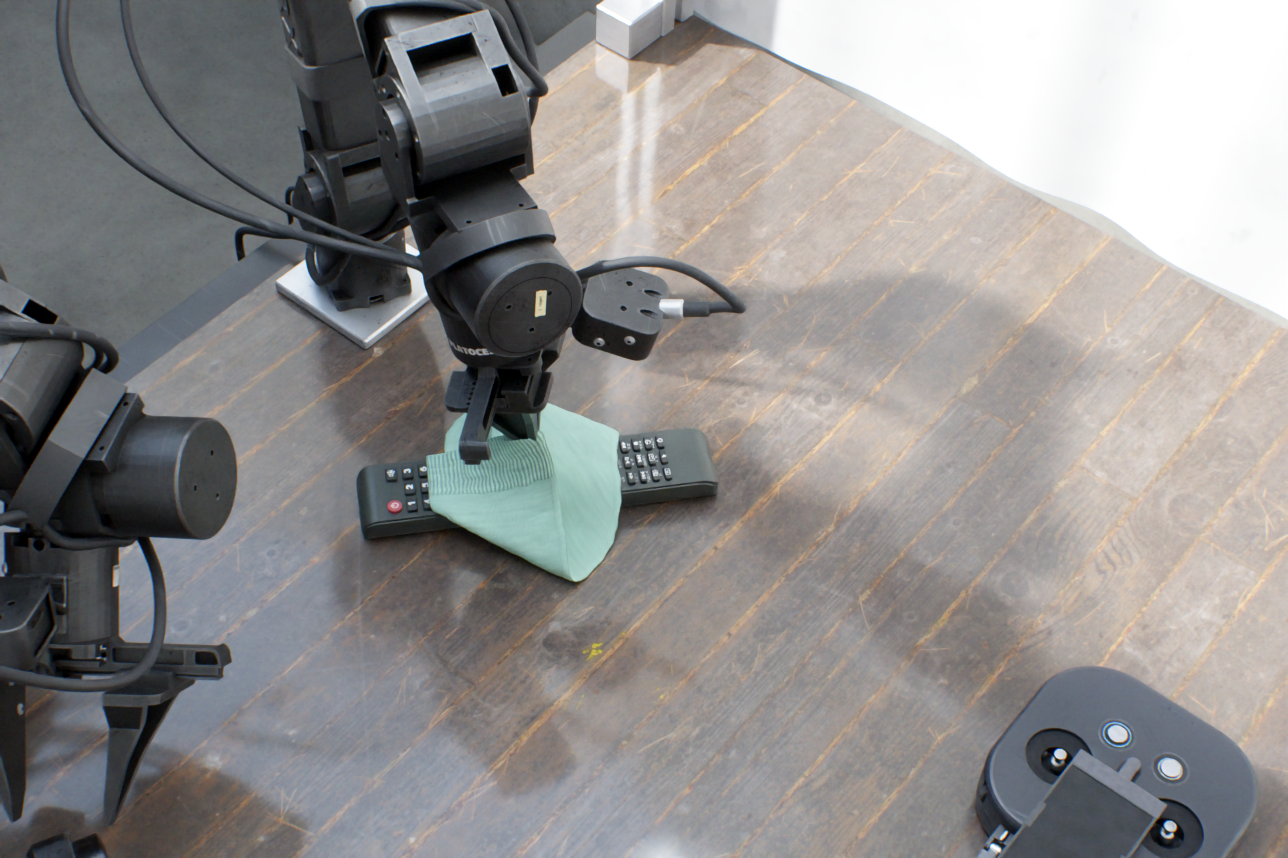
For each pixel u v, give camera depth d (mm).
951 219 1401
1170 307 1352
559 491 1191
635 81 1488
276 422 1249
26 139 2460
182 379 1269
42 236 2347
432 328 1309
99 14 2630
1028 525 1219
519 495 1180
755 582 1181
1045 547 1208
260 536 1188
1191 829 1047
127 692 963
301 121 2504
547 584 1174
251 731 1098
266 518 1198
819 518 1216
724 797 1083
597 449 1212
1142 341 1329
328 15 1143
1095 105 1348
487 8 994
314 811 1067
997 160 1433
